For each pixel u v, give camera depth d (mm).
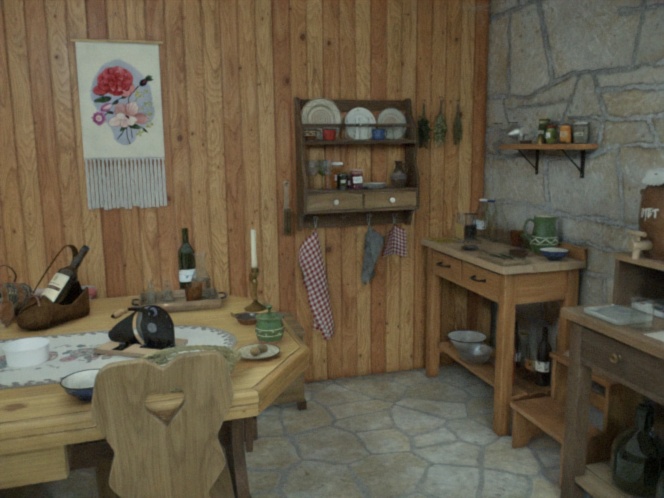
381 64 3394
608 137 2650
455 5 3459
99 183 3071
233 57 3166
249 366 1768
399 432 2936
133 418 1446
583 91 2788
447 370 3731
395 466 2625
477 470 2585
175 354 1740
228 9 3121
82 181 3057
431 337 3574
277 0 3181
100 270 3151
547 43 3023
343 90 3356
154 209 3177
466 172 3648
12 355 1768
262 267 3398
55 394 1580
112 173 3081
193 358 1454
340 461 2674
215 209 3266
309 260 3354
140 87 3053
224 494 1652
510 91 3369
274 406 3248
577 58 2813
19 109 2926
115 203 3109
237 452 2159
